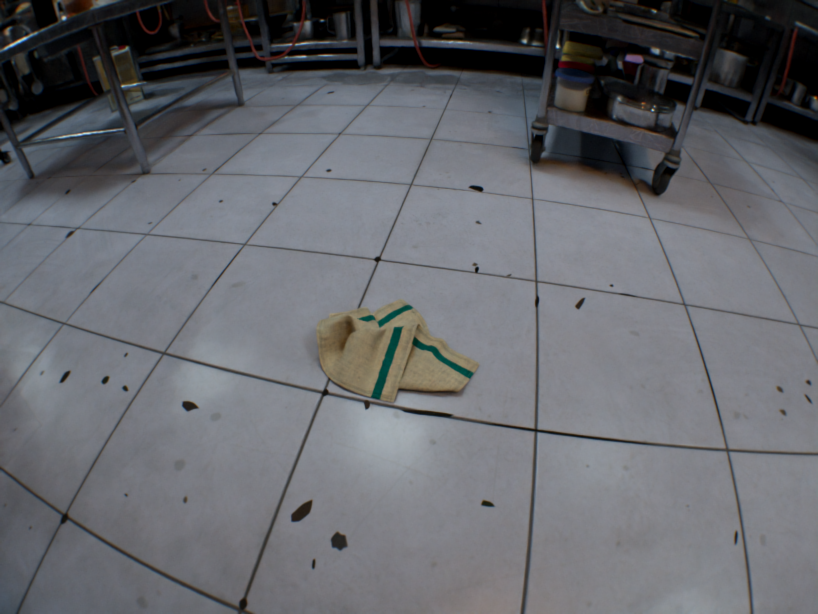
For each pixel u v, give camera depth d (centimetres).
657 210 98.6
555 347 66.5
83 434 54.1
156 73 271.4
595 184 107.8
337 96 169.5
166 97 202.0
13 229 105.0
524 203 99.5
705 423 54.0
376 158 119.2
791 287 76.1
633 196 103.6
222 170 119.1
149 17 238.5
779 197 109.8
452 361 64.8
